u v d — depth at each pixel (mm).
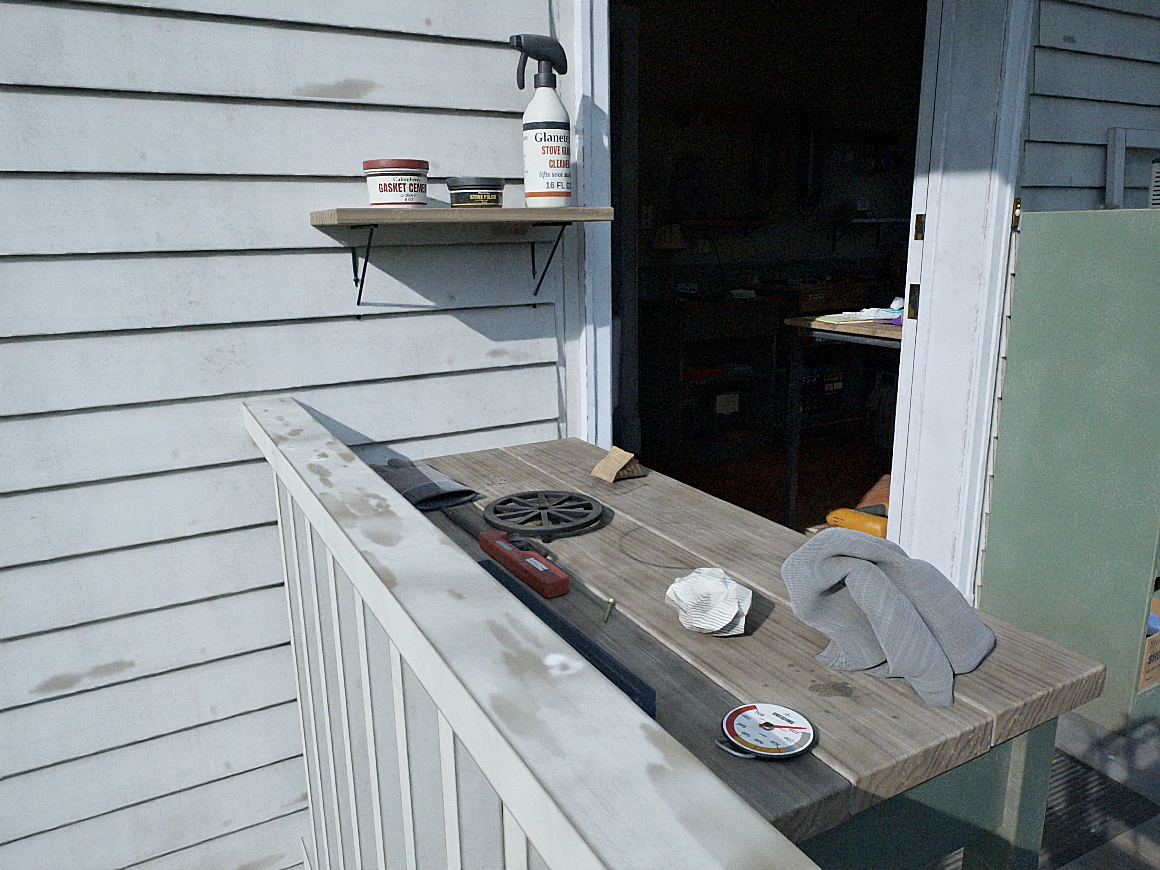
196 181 1128
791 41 4281
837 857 608
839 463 4072
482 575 584
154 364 1145
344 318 1261
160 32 1073
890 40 4599
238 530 1248
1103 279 1783
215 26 1102
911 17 4638
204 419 1192
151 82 1075
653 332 4041
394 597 552
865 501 3503
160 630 1221
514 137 1329
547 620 755
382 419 1315
